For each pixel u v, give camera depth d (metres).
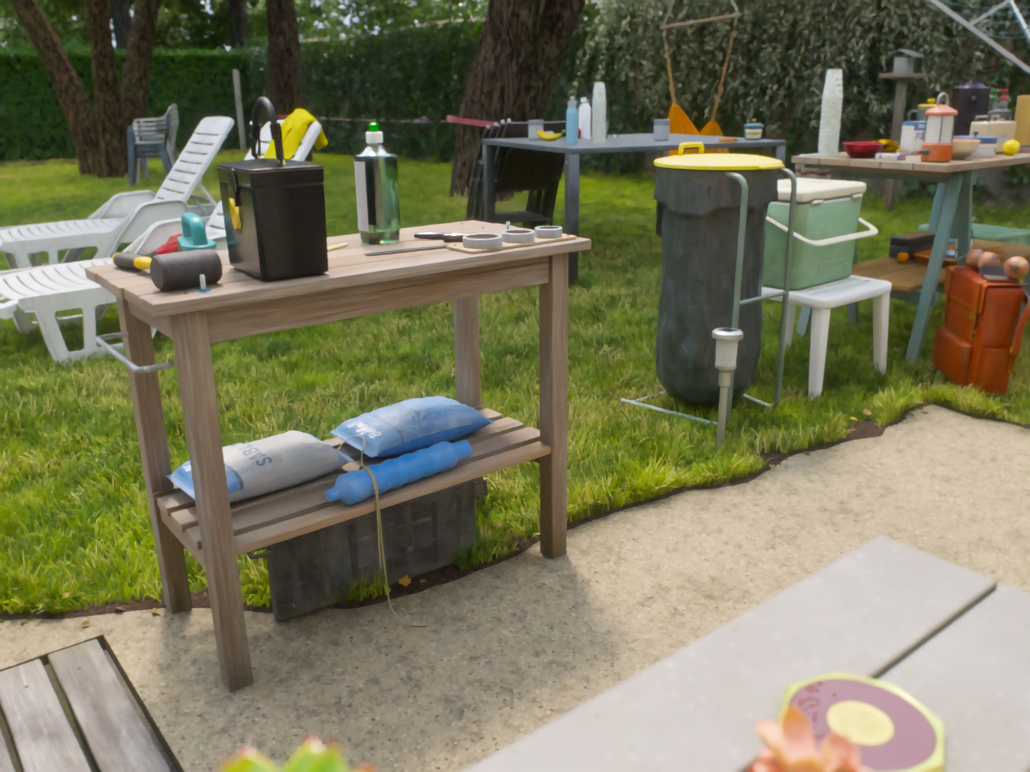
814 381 3.014
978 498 2.279
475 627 1.764
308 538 1.767
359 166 1.752
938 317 4.134
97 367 3.344
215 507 1.471
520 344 3.532
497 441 1.968
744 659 0.626
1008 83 6.900
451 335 3.760
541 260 1.797
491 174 5.790
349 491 1.643
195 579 1.966
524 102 8.593
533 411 2.884
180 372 1.405
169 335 1.443
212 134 5.628
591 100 11.287
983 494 2.301
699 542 2.083
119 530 2.195
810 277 3.080
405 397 3.081
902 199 8.428
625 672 1.618
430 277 1.640
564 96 11.752
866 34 7.905
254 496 1.681
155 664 1.658
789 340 3.577
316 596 1.813
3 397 2.967
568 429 2.755
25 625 1.785
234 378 3.310
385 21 14.895
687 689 0.596
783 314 2.815
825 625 0.664
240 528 1.587
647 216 7.378
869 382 3.126
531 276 1.791
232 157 15.794
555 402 1.905
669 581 1.919
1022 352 3.495
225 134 5.441
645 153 10.842
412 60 14.282
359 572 1.858
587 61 11.364
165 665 1.655
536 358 3.488
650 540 2.097
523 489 2.394
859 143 3.480
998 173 7.711
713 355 2.786
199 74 18.981
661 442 2.672
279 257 1.441
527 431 2.024
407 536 1.901
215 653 1.690
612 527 2.163
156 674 1.629
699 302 2.743
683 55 9.789
